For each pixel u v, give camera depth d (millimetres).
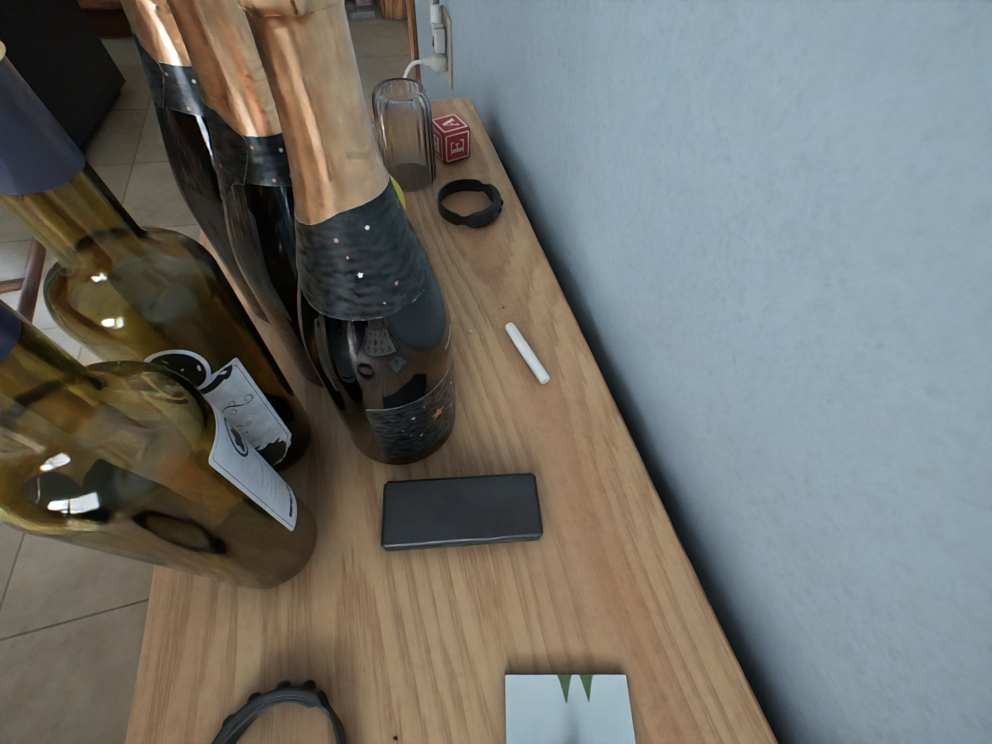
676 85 277
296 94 143
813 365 221
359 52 1730
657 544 322
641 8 297
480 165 572
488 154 587
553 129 467
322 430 357
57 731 592
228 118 209
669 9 272
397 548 296
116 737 591
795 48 201
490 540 301
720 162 254
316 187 168
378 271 197
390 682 268
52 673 625
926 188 164
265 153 221
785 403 242
